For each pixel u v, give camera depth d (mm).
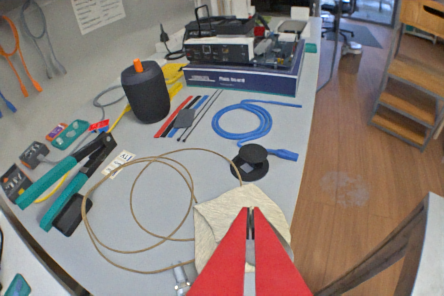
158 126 437
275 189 296
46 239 267
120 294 210
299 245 930
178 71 625
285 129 383
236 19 532
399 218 908
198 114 447
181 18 1012
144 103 399
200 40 469
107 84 719
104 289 214
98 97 581
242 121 414
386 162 1182
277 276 87
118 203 309
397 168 1133
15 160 456
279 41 544
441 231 184
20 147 466
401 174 1096
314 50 622
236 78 478
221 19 788
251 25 504
